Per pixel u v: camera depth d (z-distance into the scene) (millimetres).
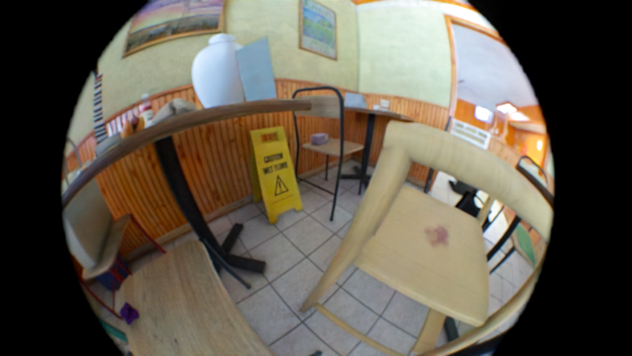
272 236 872
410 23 555
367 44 1071
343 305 512
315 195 1257
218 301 179
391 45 895
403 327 361
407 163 112
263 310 487
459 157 72
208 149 764
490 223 400
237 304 492
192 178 754
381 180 130
